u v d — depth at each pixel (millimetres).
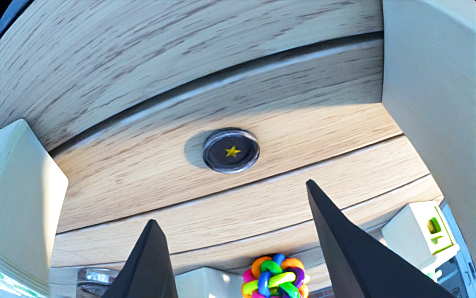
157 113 132
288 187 202
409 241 265
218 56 114
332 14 102
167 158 158
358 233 64
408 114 115
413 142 118
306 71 125
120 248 251
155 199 188
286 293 264
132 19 91
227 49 112
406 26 85
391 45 106
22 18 68
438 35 66
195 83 131
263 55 117
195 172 172
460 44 55
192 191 187
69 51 93
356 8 99
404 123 123
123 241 239
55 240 230
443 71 72
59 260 278
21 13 71
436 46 70
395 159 199
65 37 86
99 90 114
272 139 159
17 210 94
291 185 201
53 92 106
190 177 175
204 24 100
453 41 58
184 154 158
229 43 109
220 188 189
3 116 104
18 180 100
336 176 202
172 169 166
